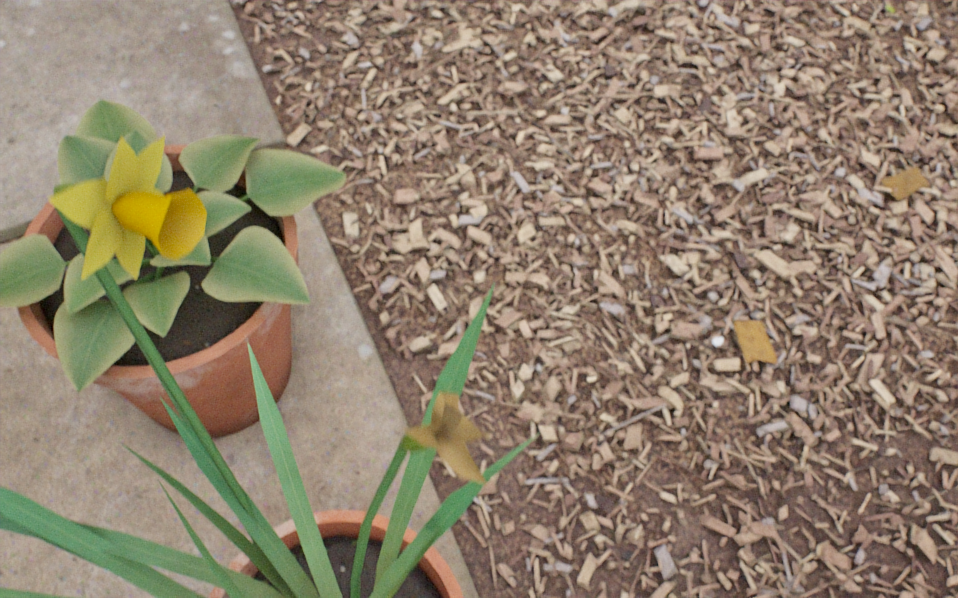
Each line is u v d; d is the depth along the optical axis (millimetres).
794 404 948
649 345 994
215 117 1156
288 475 609
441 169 1106
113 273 752
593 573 878
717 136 1144
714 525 890
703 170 1111
